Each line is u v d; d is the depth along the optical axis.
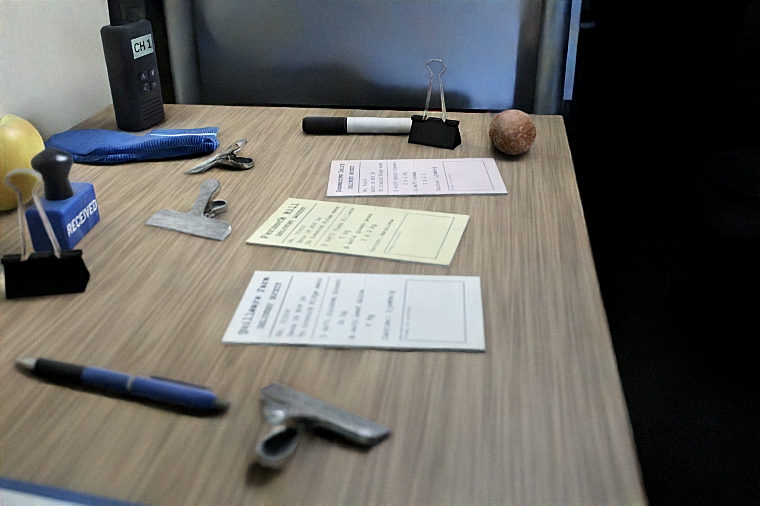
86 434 0.390
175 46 1.020
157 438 0.386
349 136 0.820
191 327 0.480
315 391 0.419
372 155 0.764
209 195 0.621
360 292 0.513
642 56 2.380
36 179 0.647
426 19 1.002
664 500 1.326
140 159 0.755
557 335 0.466
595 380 0.424
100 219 0.632
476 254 0.565
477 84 1.030
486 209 0.639
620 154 2.559
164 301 0.510
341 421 0.385
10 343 0.466
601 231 2.307
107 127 0.862
